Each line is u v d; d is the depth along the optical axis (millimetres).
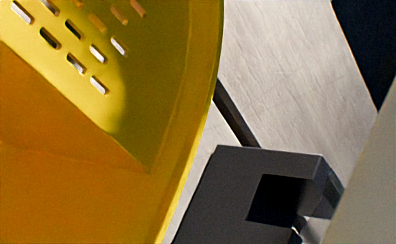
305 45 427
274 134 405
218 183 344
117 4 203
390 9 2009
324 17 444
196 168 350
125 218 216
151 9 215
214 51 226
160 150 222
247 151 347
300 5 419
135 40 210
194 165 349
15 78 191
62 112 201
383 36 1983
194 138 220
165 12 220
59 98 192
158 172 219
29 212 234
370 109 508
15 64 182
